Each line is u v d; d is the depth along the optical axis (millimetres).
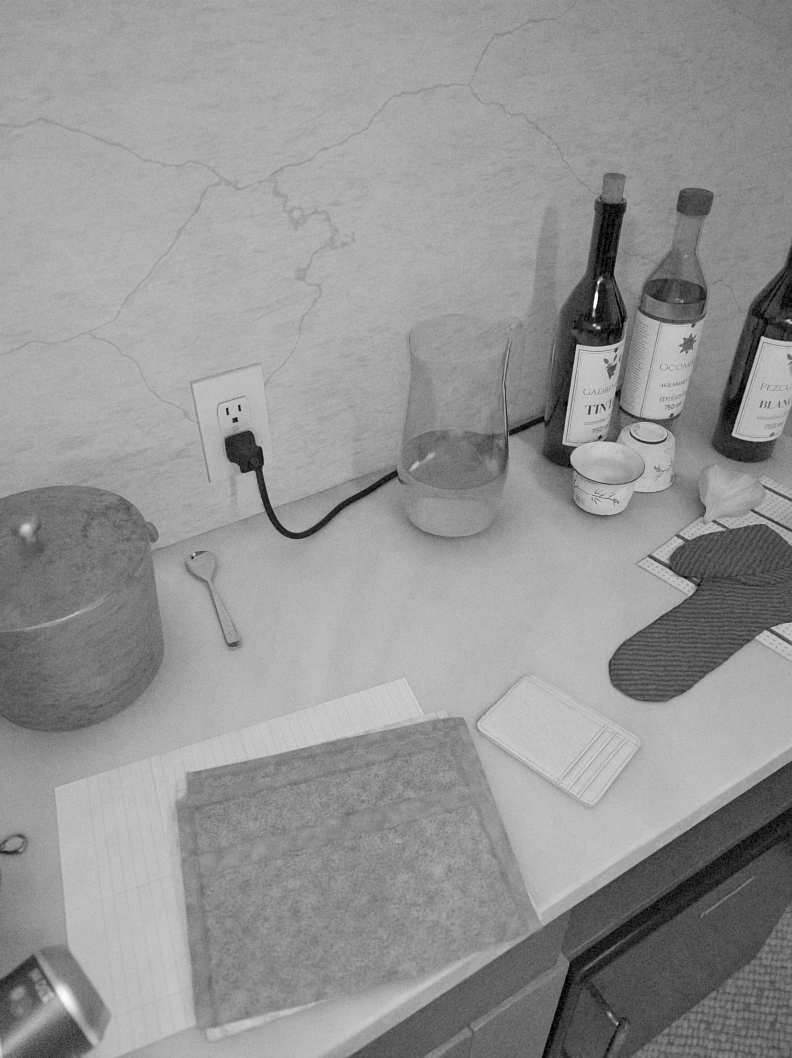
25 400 706
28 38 567
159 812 630
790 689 721
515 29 753
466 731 675
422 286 858
